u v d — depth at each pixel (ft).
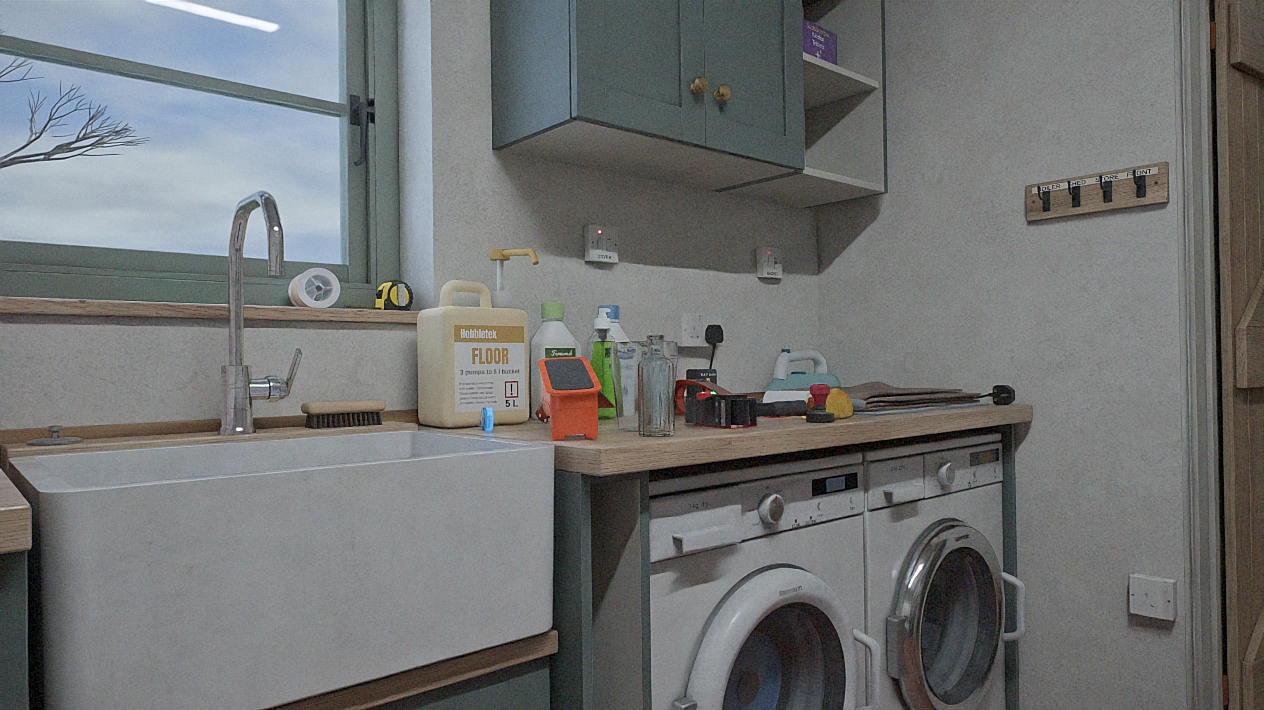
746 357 7.499
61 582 2.529
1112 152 6.189
